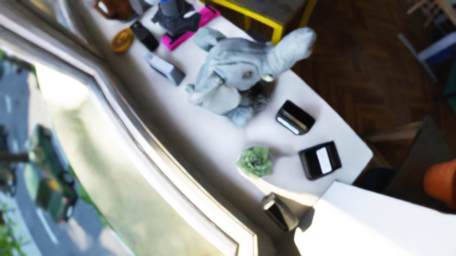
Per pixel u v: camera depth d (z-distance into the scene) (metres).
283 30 0.548
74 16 0.340
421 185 0.470
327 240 0.311
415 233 0.166
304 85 0.483
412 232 0.171
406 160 0.468
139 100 0.446
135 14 0.439
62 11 0.308
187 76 0.460
